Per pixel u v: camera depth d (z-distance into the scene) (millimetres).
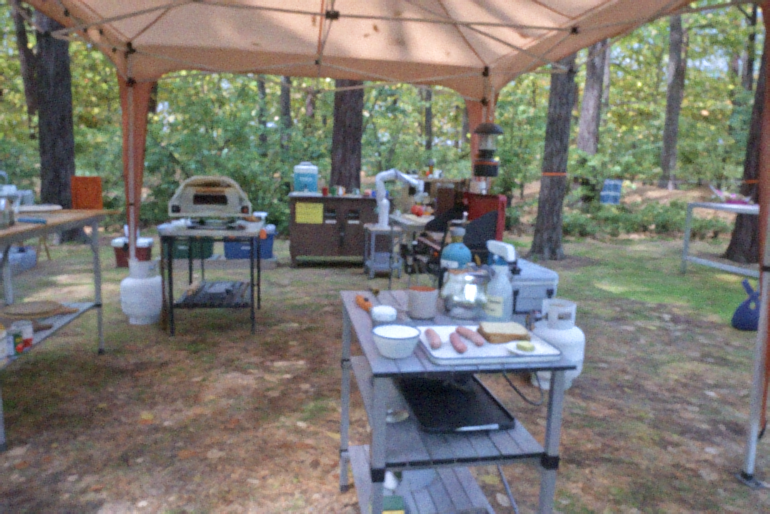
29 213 2718
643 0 2643
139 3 3408
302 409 2500
